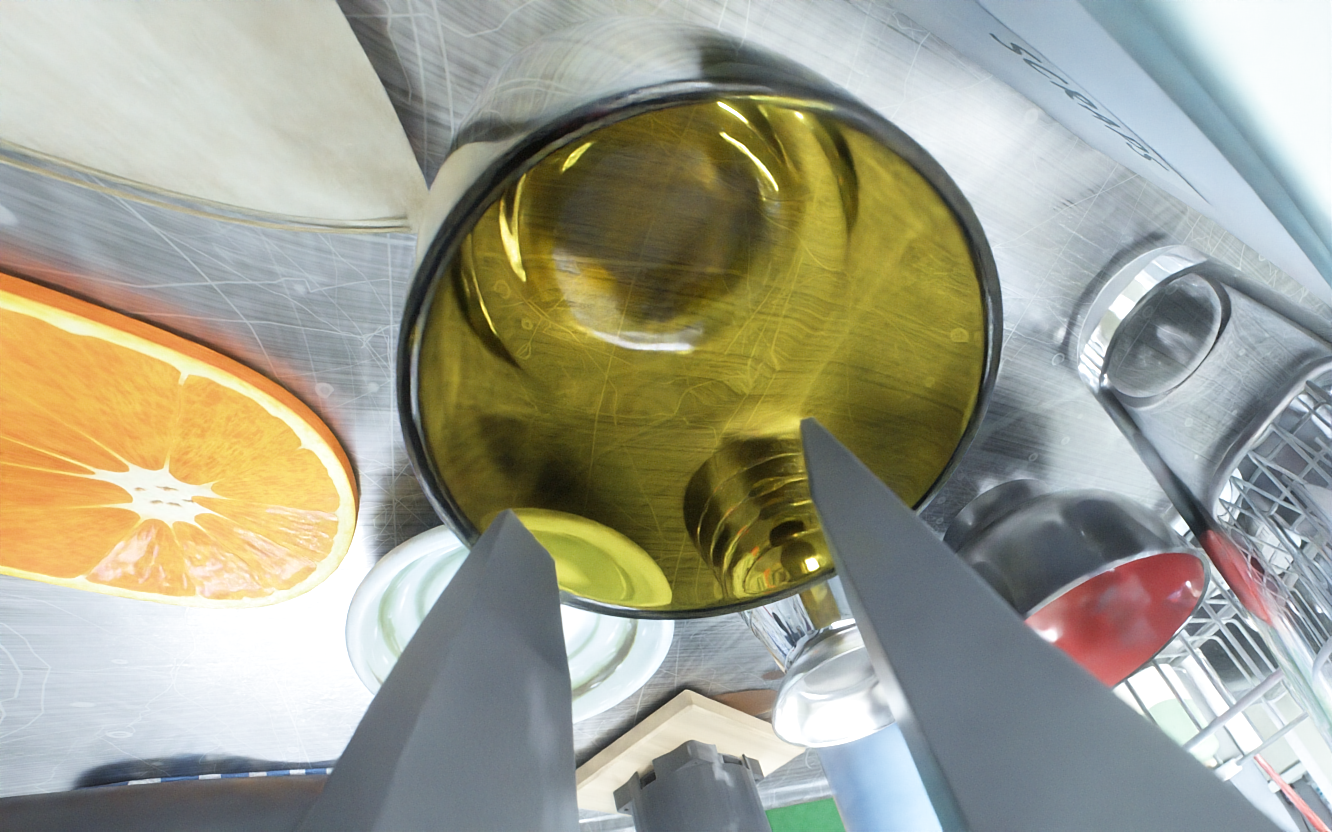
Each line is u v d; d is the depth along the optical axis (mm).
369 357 107
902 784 300
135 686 135
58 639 120
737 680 272
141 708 141
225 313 90
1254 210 73
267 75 68
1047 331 186
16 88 67
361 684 175
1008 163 135
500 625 58
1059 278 171
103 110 68
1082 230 159
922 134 122
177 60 66
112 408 90
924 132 122
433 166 88
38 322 82
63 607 116
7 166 76
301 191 77
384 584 130
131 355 86
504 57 81
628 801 274
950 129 123
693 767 272
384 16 74
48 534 101
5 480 94
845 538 51
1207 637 463
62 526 100
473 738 52
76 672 127
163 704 143
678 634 231
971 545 212
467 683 52
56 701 131
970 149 129
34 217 79
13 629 116
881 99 112
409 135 83
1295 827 2010
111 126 69
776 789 386
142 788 99
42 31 64
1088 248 165
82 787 152
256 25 66
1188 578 235
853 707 186
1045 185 144
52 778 148
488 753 54
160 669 135
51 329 82
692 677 257
